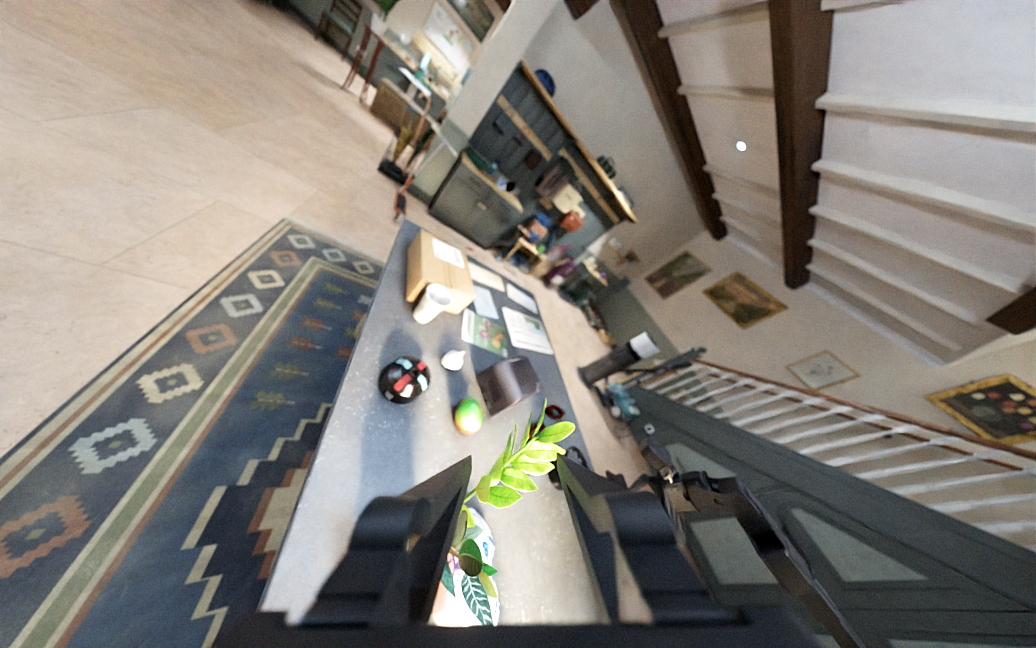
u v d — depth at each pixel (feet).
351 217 6.013
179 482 2.170
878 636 4.774
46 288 2.304
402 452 1.462
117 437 2.091
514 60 6.935
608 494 0.277
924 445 5.213
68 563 1.669
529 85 7.660
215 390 2.668
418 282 2.147
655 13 6.176
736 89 5.961
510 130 8.487
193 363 2.676
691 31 5.626
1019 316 4.000
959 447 6.461
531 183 10.022
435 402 1.821
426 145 13.008
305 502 1.072
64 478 1.833
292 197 5.112
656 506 0.258
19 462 1.753
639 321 14.554
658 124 9.233
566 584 1.651
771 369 9.682
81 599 1.630
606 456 7.273
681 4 5.547
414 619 0.266
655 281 14.756
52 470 1.819
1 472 1.691
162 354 2.559
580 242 12.825
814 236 7.624
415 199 9.106
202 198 3.832
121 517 1.896
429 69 15.460
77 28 4.089
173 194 3.577
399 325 2.030
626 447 8.486
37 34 3.591
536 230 10.867
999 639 4.062
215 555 2.076
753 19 4.419
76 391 2.094
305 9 12.877
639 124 9.119
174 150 3.986
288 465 2.706
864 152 4.731
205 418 2.499
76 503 1.809
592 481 0.351
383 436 1.444
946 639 4.350
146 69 4.549
